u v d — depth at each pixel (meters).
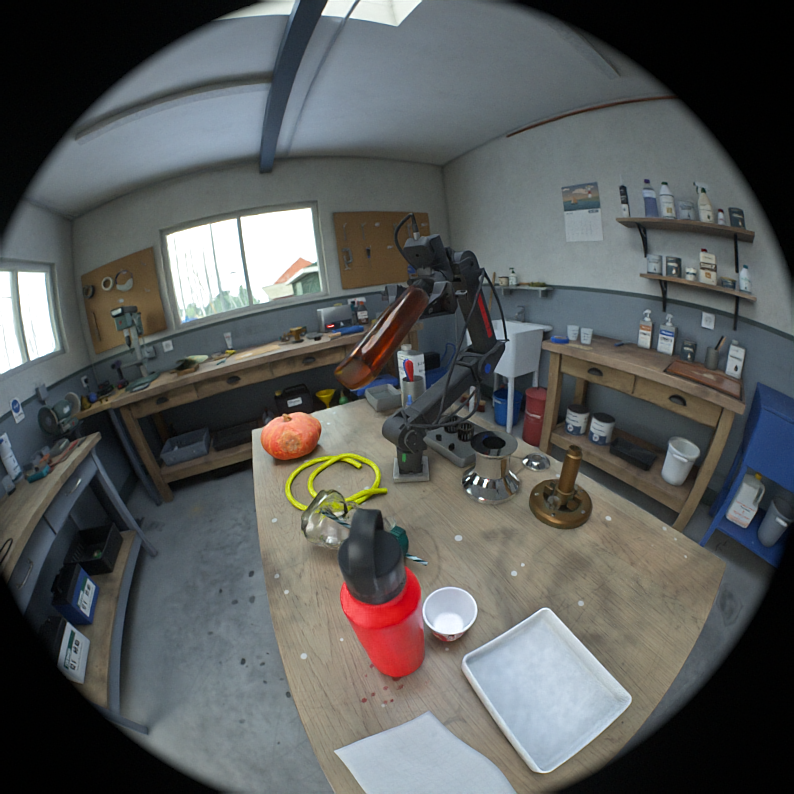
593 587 0.319
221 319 2.083
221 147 1.320
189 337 2.002
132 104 0.449
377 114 1.349
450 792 0.098
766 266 0.405
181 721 0.432
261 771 0.333
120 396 1.438
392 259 2.531
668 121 0.490
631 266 1.250
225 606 1.033
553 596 0.328
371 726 0.197
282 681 0.726
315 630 0.331
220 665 0.744
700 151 0.440
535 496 0.511
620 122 0.779
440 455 0.723
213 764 0.296
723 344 0.829
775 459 0.401
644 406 1.432
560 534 0.433
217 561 1.291
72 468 0.730
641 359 1.110
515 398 2.398
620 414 1.620
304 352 1.874
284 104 0.935
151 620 0.862
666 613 0.219
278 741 0.477
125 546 1.035
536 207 1.705
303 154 1.814
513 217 1.935
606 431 1.436
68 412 1.049
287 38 0.425
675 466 0.995
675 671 0.128
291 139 1.461
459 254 0.546
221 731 0.456
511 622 0.309
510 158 1.677
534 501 0.499
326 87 0.960
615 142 0.907
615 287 1.409
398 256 2.544
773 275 0.379
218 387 1.733
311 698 0.232
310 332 2.464
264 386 2.435
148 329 1.793
